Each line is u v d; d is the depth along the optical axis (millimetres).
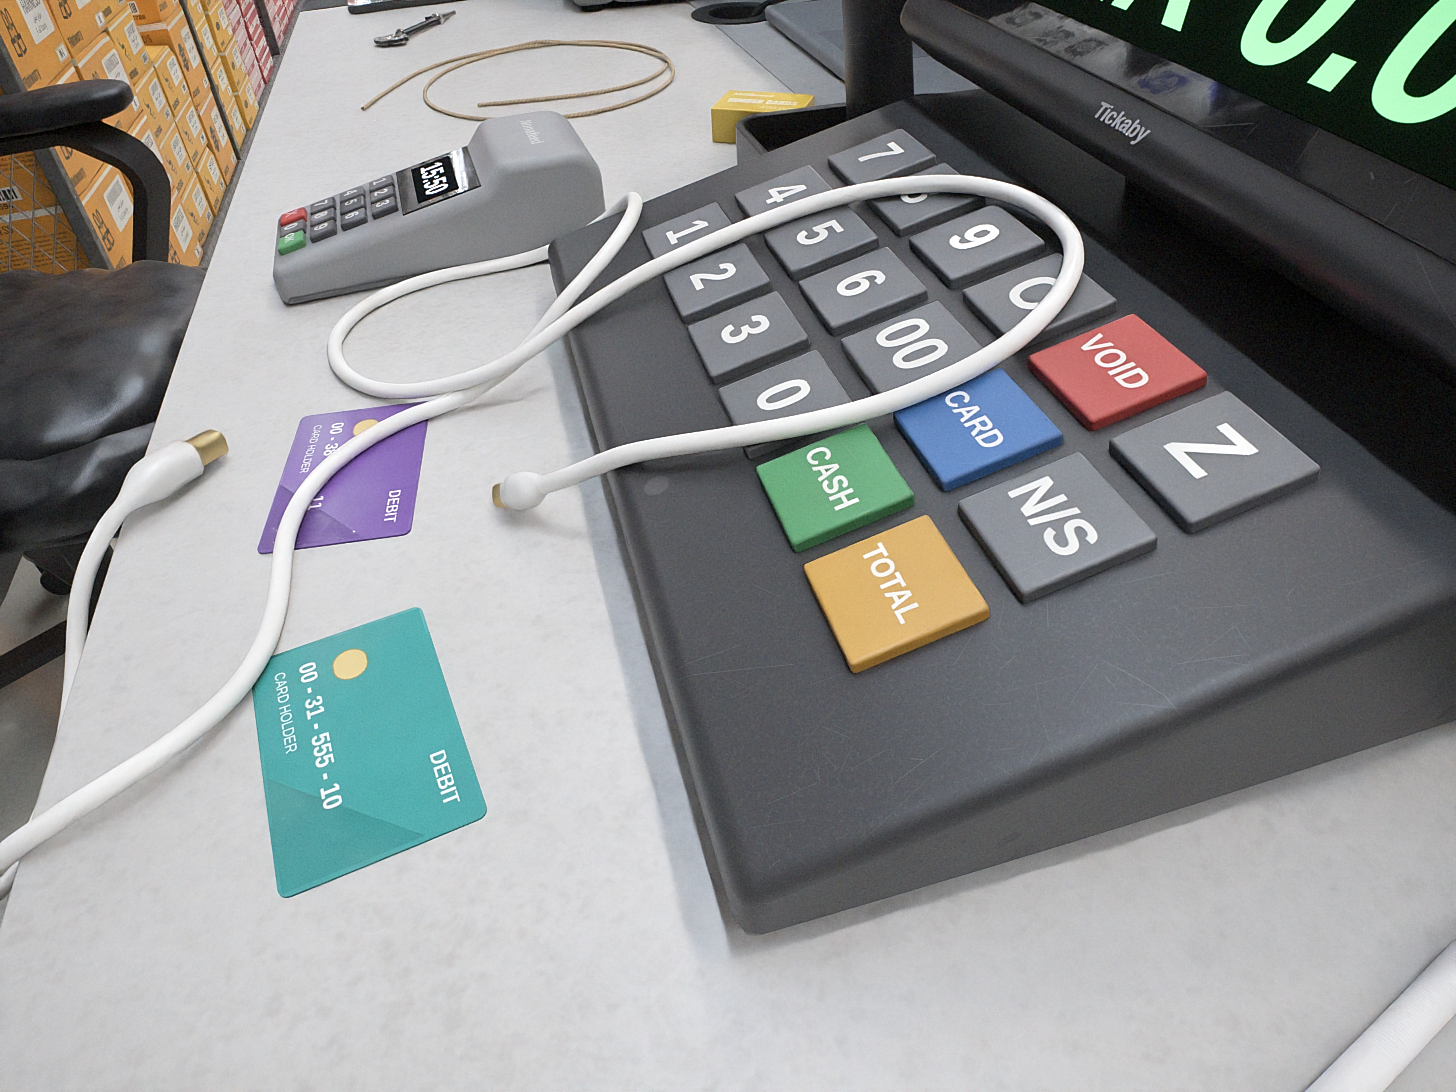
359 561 313
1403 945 203
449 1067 193
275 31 3421
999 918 213
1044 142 378
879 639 218
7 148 1070
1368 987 197
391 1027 200
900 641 216
